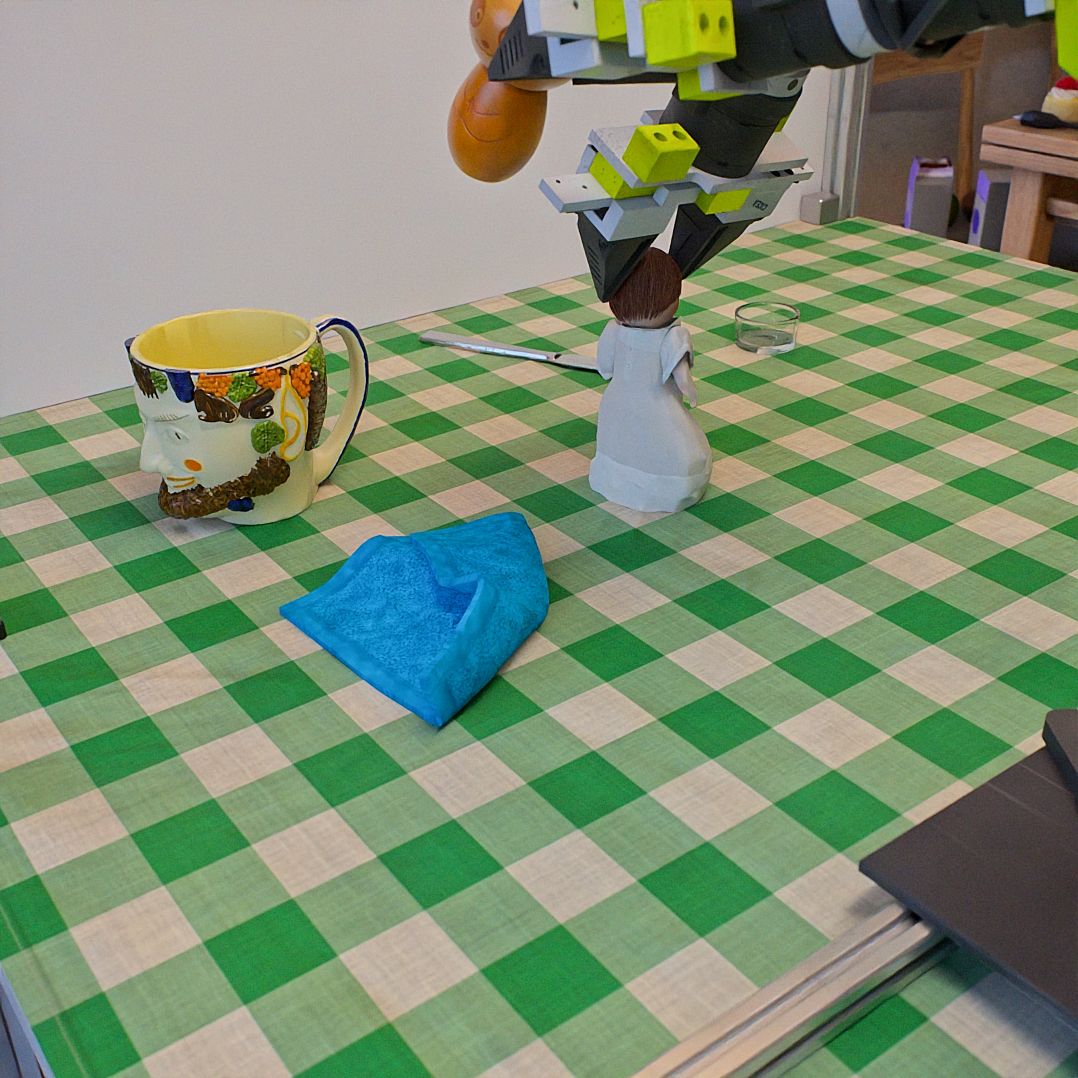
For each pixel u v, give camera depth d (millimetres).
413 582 701
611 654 665
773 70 501
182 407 730
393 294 1108
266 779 583
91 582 740
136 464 877
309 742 606
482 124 581
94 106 906
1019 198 2169
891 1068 443
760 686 638
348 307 1087
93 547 776
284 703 634
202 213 981
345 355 1050
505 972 483
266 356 822
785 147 739
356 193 1051
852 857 532
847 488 824
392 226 1082
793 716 616
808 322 1096
